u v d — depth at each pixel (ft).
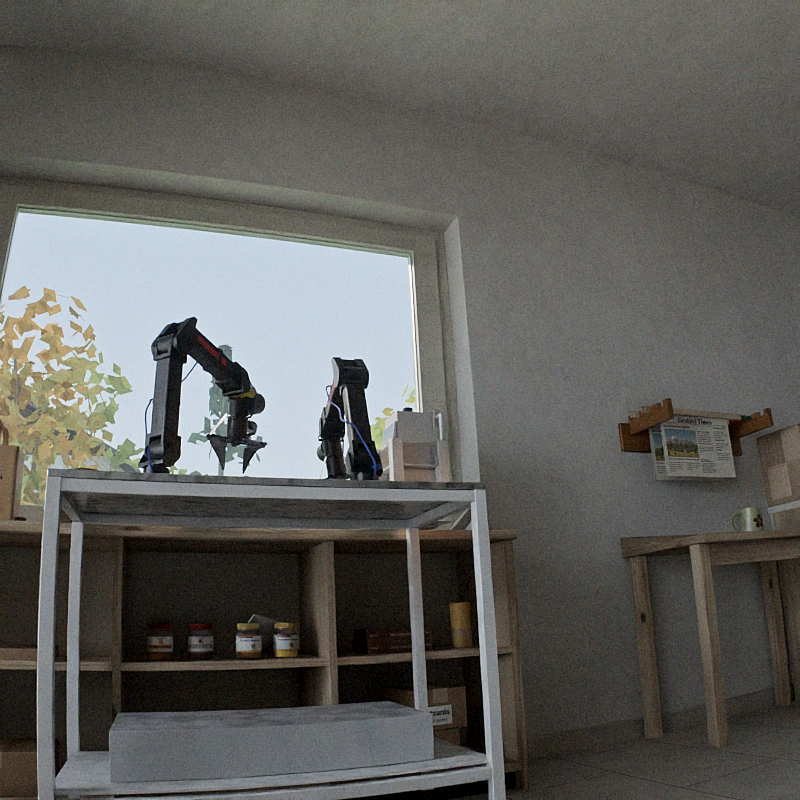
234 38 8.200
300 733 4.314
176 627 6.548
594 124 10.172
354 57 8.696
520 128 10.257
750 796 4.927
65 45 7.930
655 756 6.882
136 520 5.445
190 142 8.280
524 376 9.003
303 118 9.008
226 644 6.672
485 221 9.572
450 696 6.325
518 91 9.452
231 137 8.515
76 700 4.859
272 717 4.682
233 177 8.349
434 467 7.158
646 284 10.380
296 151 8.801
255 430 6.355
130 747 3.934
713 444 9.243
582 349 9.502
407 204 9.173
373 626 7.266
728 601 9.161
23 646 5.488
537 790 6.016
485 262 9.344
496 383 8.812
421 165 9.475
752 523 8.637
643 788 5.668
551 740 7.590
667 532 9.109
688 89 9.356
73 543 5.212
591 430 9.140
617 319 9.922
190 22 7.861
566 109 9.837
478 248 9.376
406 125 9.613
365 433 5.712
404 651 6.365
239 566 6.958
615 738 7.882
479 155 9.935
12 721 5.712
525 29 8.305
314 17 7.979
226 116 8.585
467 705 7.295
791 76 8.960
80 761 4.411
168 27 7.895
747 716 8.422
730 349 10.677
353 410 5.823
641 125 10.181
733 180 11.576
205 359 5.704
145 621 6.457
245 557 7.008
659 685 8.359
